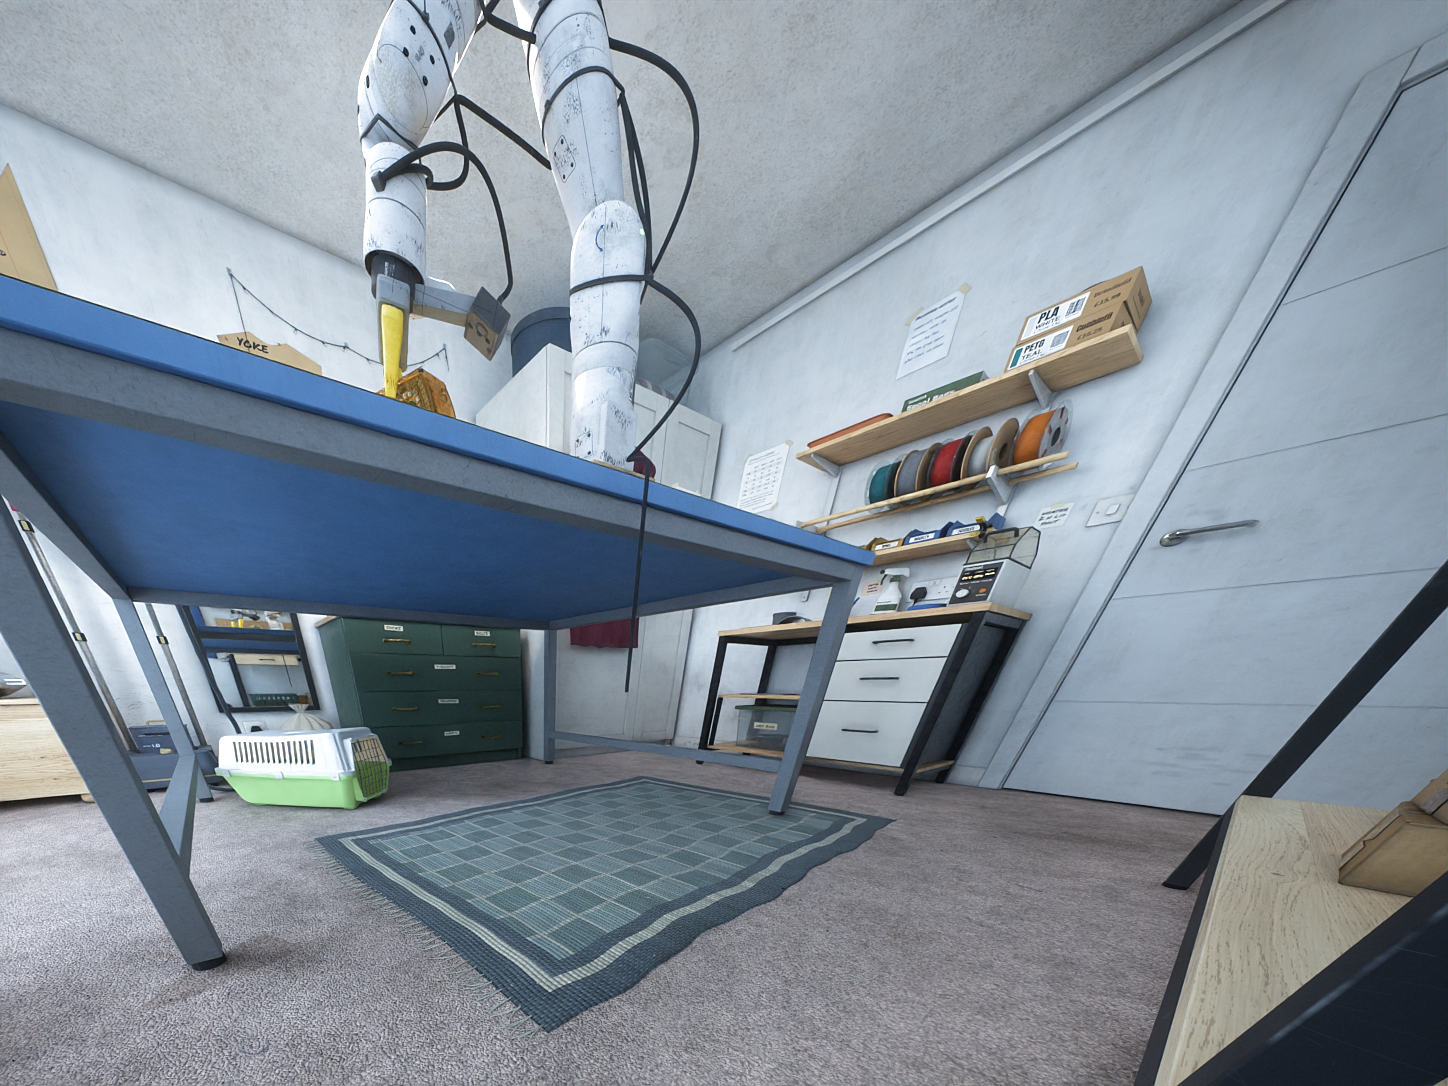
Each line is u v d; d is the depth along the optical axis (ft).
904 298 5.166
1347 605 3.731
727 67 3.733
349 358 5.797
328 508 2.344
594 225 1.813
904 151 4.327
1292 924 1.231
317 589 4.318
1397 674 3.656
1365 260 3.316
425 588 4.291
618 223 1.796
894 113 4.038
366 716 6.395
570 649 7.301
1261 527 3.920
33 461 1.844
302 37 3.551
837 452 5.685
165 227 4.656
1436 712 3.583
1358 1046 0.527
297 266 5.238
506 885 3.027
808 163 4.424
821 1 3.374
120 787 1.679
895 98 3.934
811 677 3.960
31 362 1.195
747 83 3.833
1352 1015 0.524
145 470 1.924
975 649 4.915
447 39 1.582
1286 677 4.033
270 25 3.486
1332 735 3.945
